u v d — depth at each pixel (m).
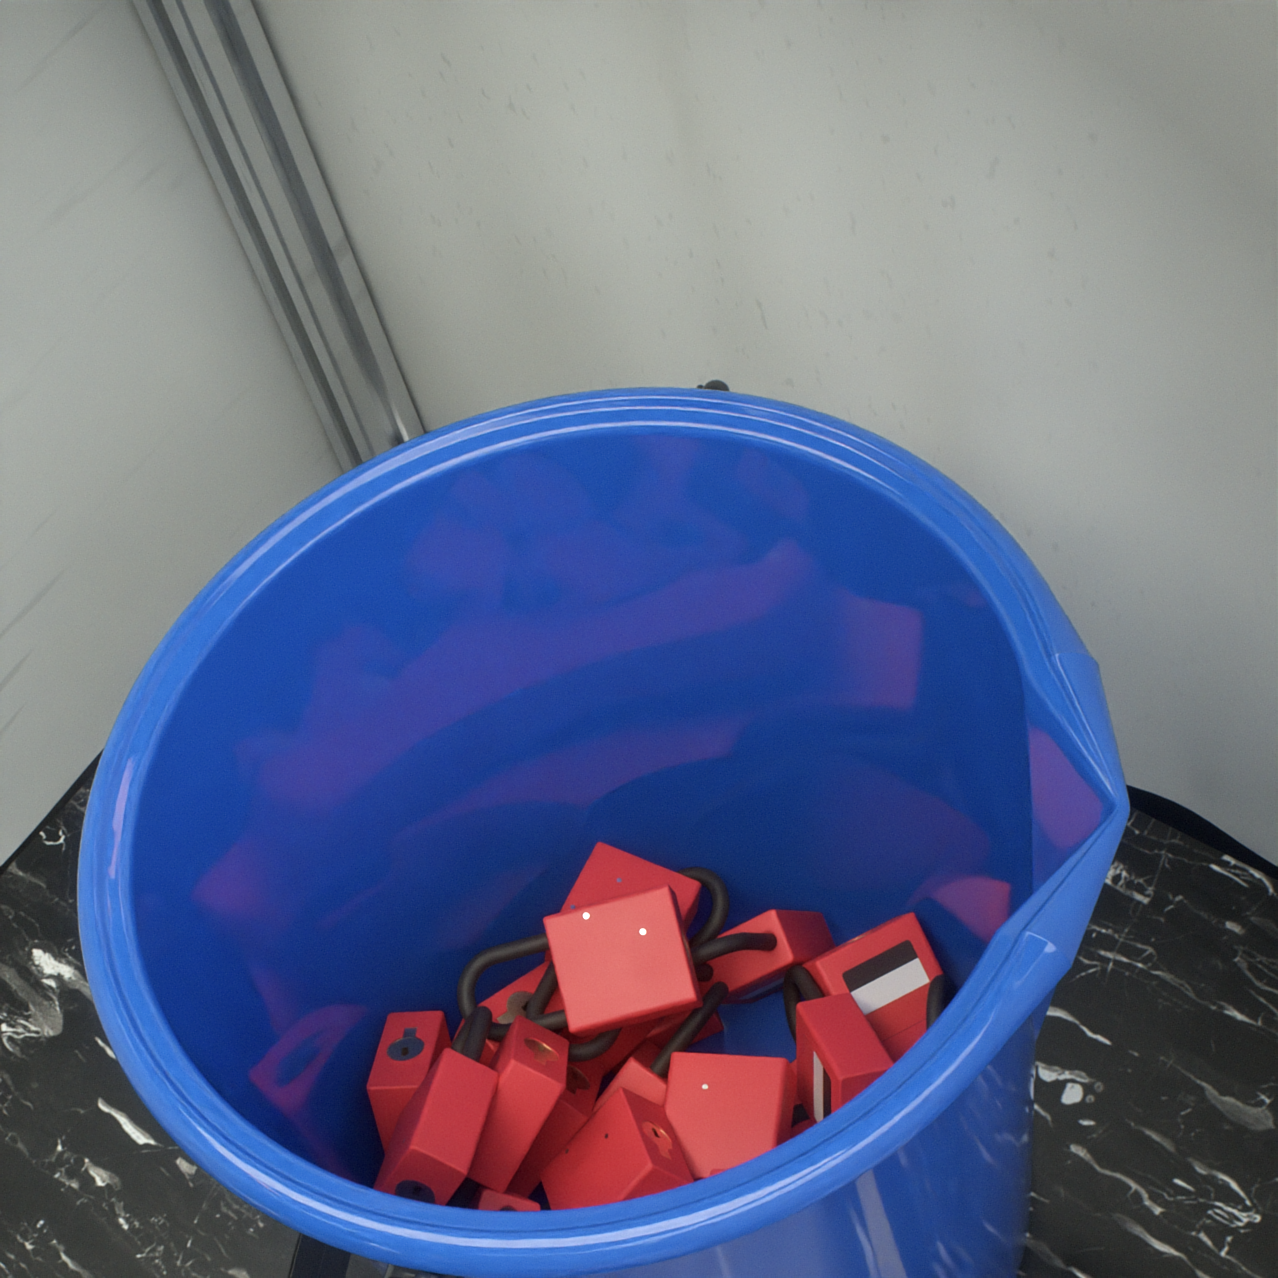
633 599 0.715
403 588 0.694
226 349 0.940
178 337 0.916
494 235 0.852
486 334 0.917
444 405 0.983
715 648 0.728
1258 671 0.734
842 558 0.658
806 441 0.632
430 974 0.808
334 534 0.666
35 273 0.845
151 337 0.905
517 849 0.802
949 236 0.666
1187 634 0.754
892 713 0.703
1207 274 0.607
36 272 0.845
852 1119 0.524
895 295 0.713
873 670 0.693
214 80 0.817
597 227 0.793
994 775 0.655
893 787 0.738
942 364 0.721
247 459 0.982
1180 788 0.835
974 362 0.707
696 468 0.660
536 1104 0.727
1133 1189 0.773
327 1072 0.747
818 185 0.691
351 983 0.765
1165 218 0.603
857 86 0.644
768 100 0.672
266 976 0.706
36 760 0.967
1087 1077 0.799
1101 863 0.543
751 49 0.658
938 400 0.739
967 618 0.616
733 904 0.849
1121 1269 0.760
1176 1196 0.768
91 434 0.906
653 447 0.658
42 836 0.981
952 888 0.751
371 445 0.983
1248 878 0.821
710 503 0.671
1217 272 0.603
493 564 0.699
